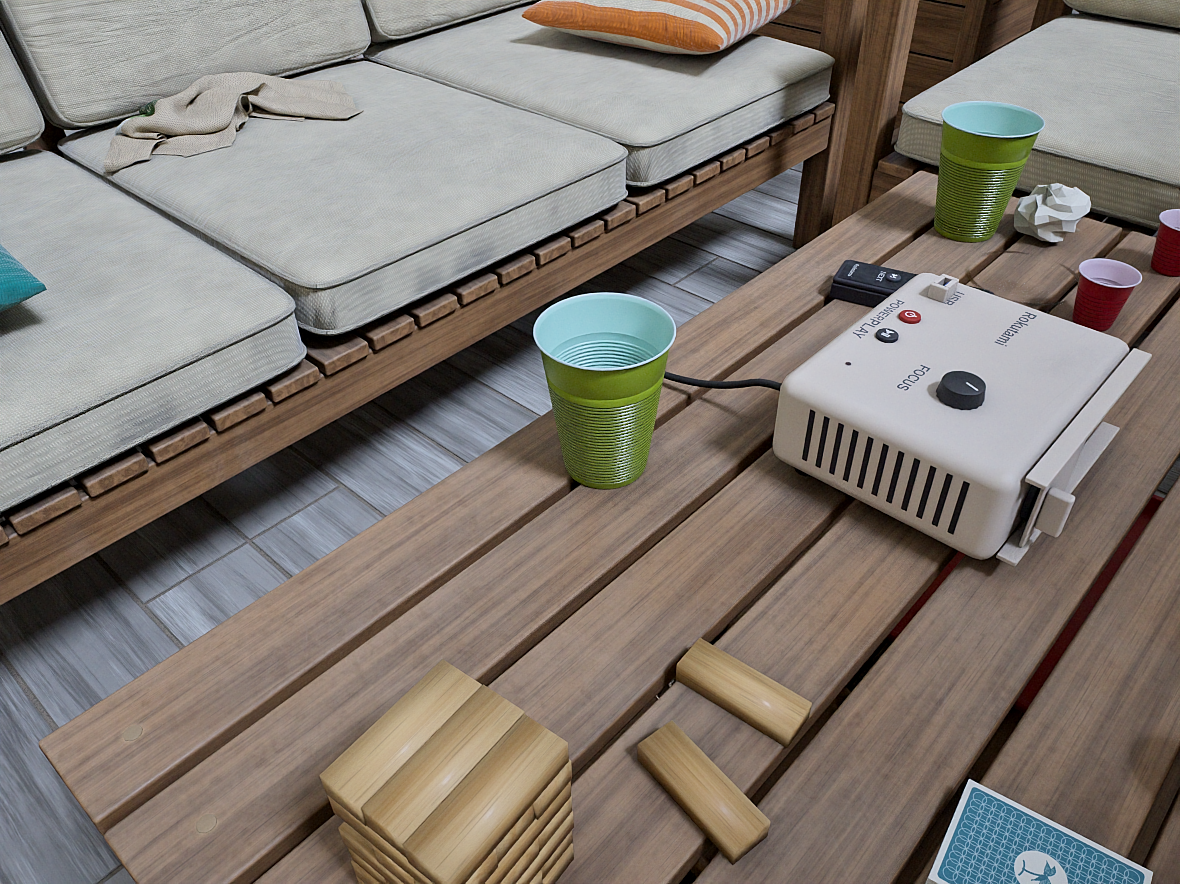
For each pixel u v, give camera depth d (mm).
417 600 615
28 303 938
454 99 1394
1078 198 938
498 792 386
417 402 1475
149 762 515
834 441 632
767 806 490
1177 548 629
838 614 589
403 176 1160
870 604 595
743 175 1521
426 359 1156
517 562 628
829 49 1600
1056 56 1483
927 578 613
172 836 482
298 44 1454
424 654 570
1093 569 615
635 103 1361
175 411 911
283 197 1110
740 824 467
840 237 984
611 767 508
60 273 987
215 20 1361
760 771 506
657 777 499
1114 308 816
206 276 989
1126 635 573
